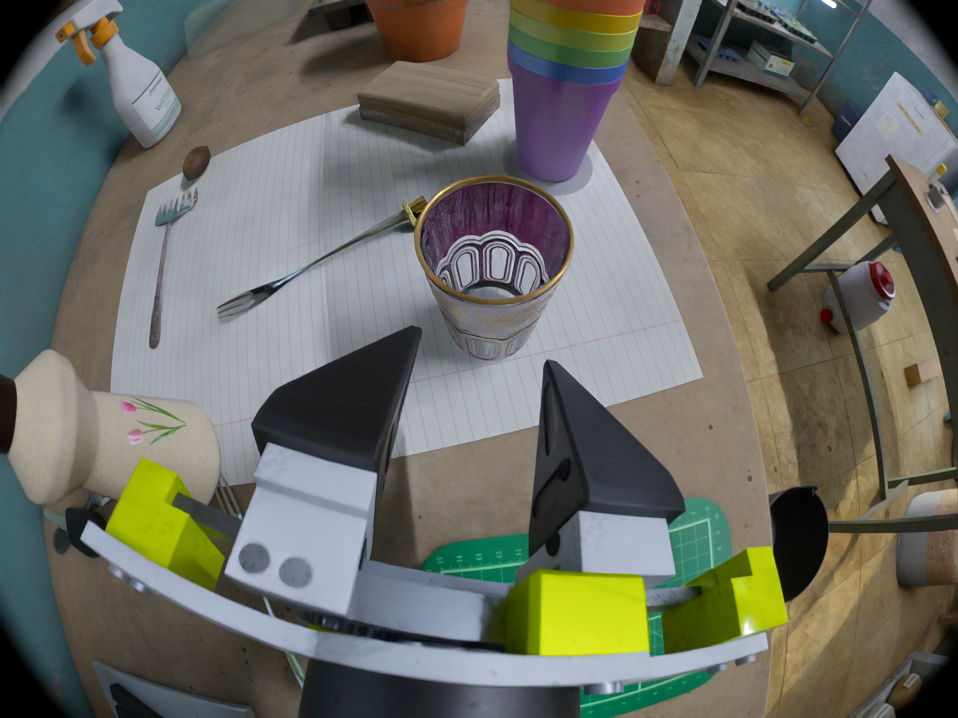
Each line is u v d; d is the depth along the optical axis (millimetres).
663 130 1435
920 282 515
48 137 168
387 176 257
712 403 210
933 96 641
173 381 211
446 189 143
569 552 73
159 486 63
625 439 95
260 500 62
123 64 187
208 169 270
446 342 220
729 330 225
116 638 144
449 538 189
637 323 224
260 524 58
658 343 220
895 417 1035
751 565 71
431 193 252
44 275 209
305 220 246
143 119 253
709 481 196
